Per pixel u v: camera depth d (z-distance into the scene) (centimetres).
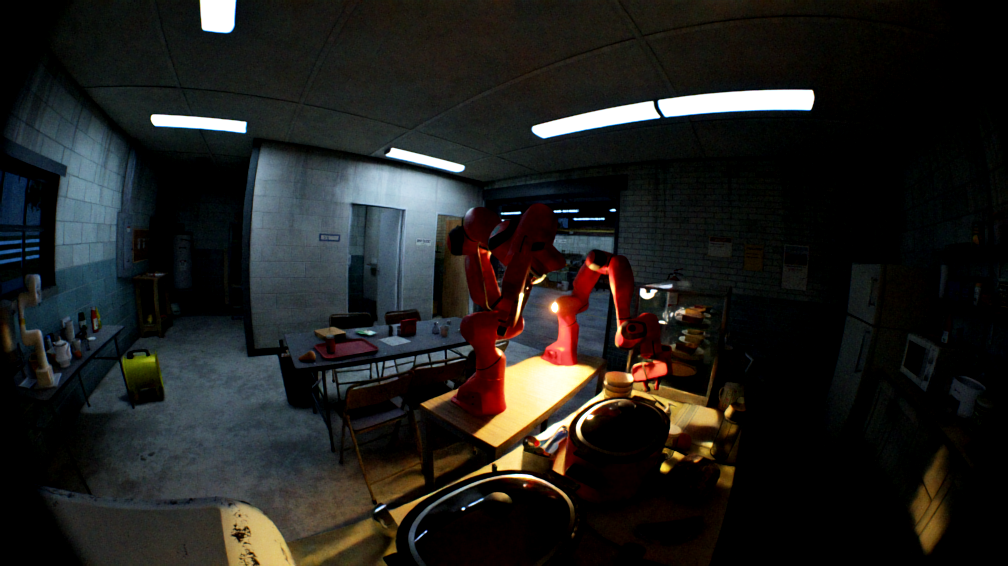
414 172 441.4
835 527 52.0
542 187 451.6
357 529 43.2
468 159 402.5
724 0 75.9
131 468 52.3
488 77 187.4
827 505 72.5
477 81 193.5
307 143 311.3
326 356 173.8
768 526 84.7
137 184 193.0
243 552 12.7
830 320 182.4
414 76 184.4
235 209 486.4
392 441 189.3
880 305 96.4
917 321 66.7
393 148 353.3
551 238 66.0
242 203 497.4
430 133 303.5
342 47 138.3
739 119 178.4
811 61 82.4
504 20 125.0
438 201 479.0
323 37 124.2
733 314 264.4
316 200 338.8
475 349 103.5
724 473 60.0
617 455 55.6
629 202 355.3
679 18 99.2
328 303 361.8
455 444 186.6
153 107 121.5
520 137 307.0
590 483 53.2
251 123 223.6
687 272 304.3
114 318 140.3
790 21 65.9
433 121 270.2
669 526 45.0
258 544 15.5
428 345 226.0
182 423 123.3
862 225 155.0
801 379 199.5
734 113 173.3
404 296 448.3
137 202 201.1
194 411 144.4
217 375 213.1
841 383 133.4
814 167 192.7
